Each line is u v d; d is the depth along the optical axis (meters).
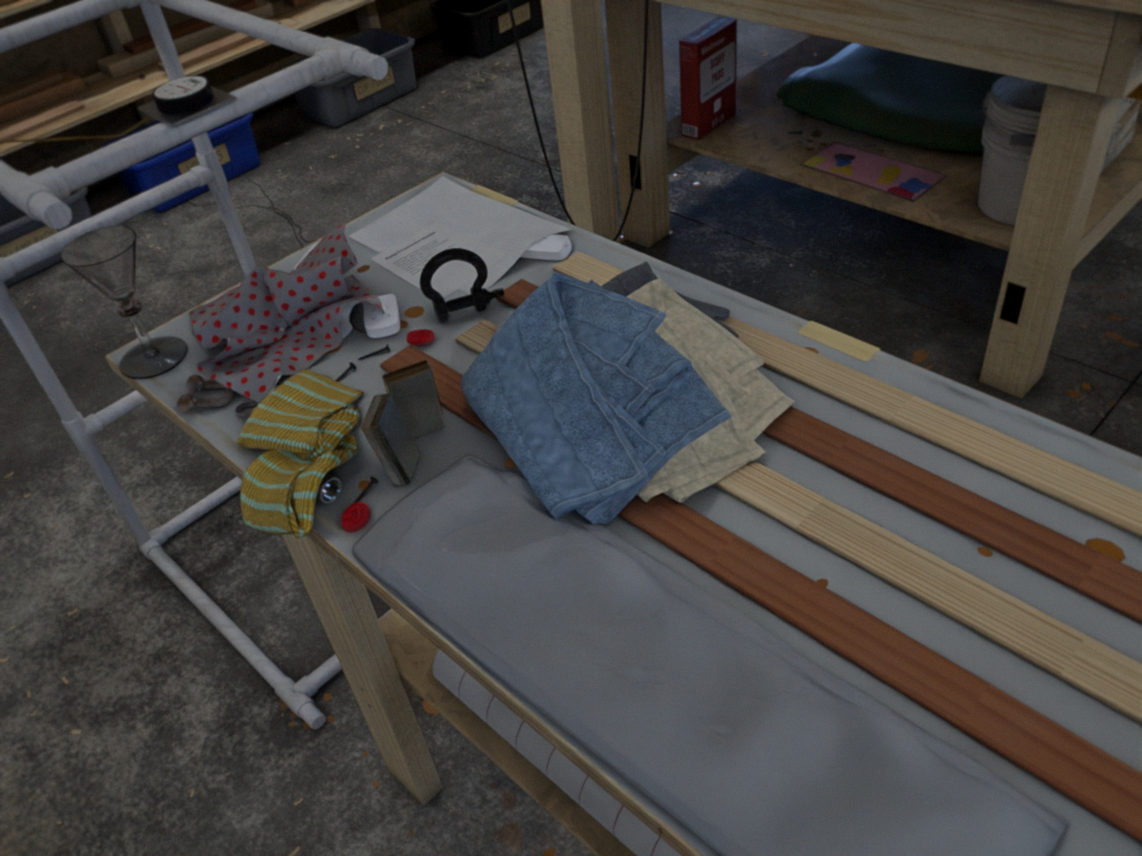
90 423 1.678
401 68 3.311
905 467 0.734
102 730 1.592
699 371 0.787
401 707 1.285
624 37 2.149
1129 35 1.403
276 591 1.771
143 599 1.793
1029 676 0.600
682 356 0.766
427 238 1.071
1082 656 0.600
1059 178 1.630
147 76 2.785
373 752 1.506
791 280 2.308
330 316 0.936
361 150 3.094
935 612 0.642
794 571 0.673
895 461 0.739
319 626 1.700
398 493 0.781
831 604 0.650
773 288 2.293
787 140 2.276
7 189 0.969
